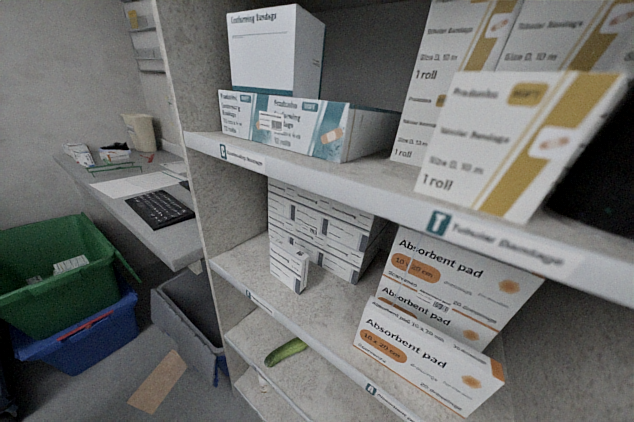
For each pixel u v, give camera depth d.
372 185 0.247
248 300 0.811
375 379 0.368
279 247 0.495
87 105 1.141
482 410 0.344
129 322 1.119
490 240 0.186
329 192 0.267
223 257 0.600
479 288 0.329
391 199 0.224
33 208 1.110
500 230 0.179
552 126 0.163
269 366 0.665
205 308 1.359
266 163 0.314
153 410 0.938
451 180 0.218
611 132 0.179
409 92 0.335
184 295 1.258
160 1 0.330
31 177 1.070
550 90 0.158
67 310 0.891
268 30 0.314
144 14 0.991
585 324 0.287
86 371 1.038
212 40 0.407
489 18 0.261
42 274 1.133
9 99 0.945
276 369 0.680
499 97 0.176
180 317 0.974
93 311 0.976
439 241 0.339
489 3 0.257
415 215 0.215
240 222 0.634
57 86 1.039
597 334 0.265
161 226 0.622
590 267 0.156
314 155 0.343
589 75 0.145
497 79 0.174
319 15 0.571
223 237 0.600
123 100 1.250
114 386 0.999
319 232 0.563
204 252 0.577
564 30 0.234
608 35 0.220
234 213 0.603
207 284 1.374
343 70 0.585
